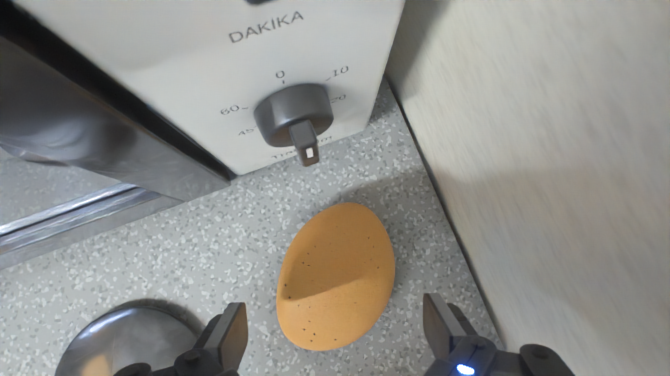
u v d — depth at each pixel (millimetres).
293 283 194
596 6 90
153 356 213
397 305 228
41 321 225
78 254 232
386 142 247
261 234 235
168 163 148
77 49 80
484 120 160
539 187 139
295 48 110
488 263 212
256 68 112
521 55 122
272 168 243
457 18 151
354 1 98
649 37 81
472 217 210
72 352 214
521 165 145
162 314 219
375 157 245
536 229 151
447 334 132
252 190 240
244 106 134
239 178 242
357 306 191
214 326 151
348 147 246
